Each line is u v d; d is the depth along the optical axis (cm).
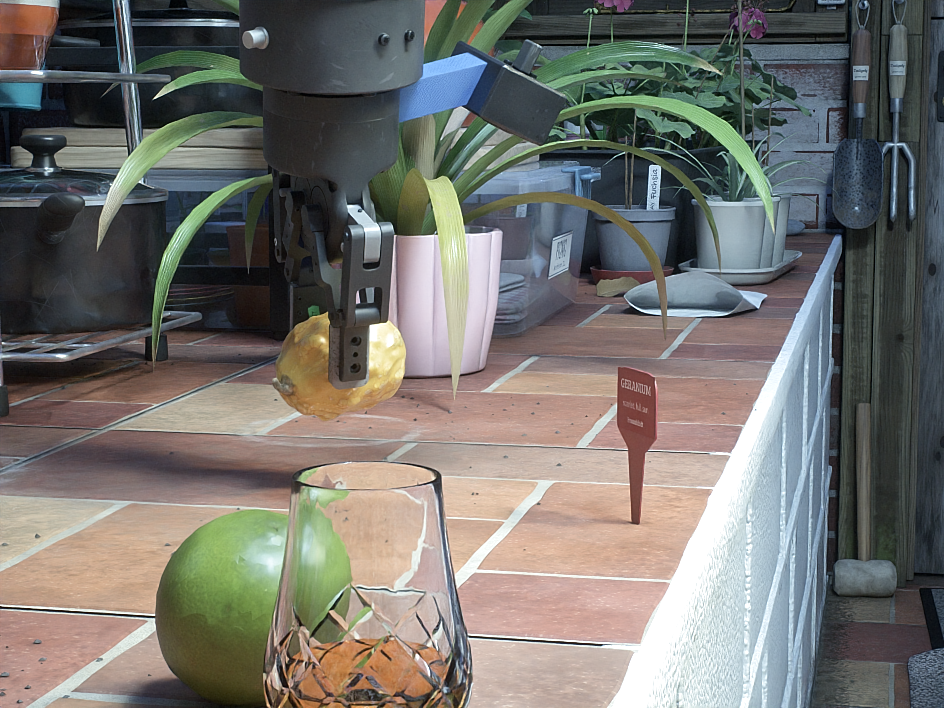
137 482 113.2
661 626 82.4
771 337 183.0
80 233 147.3
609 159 246.9
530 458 120.7
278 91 100.8
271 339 181.8
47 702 71.9
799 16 325.0
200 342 179.6
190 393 149.4
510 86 104.0
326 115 100.1
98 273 148.5
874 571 322.8
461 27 147.8
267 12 98.0
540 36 337.4
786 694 205.7
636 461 101.4
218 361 166.3
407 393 147.8
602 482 113.5
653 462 119.3
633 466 101.7
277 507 106.3
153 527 101.1
